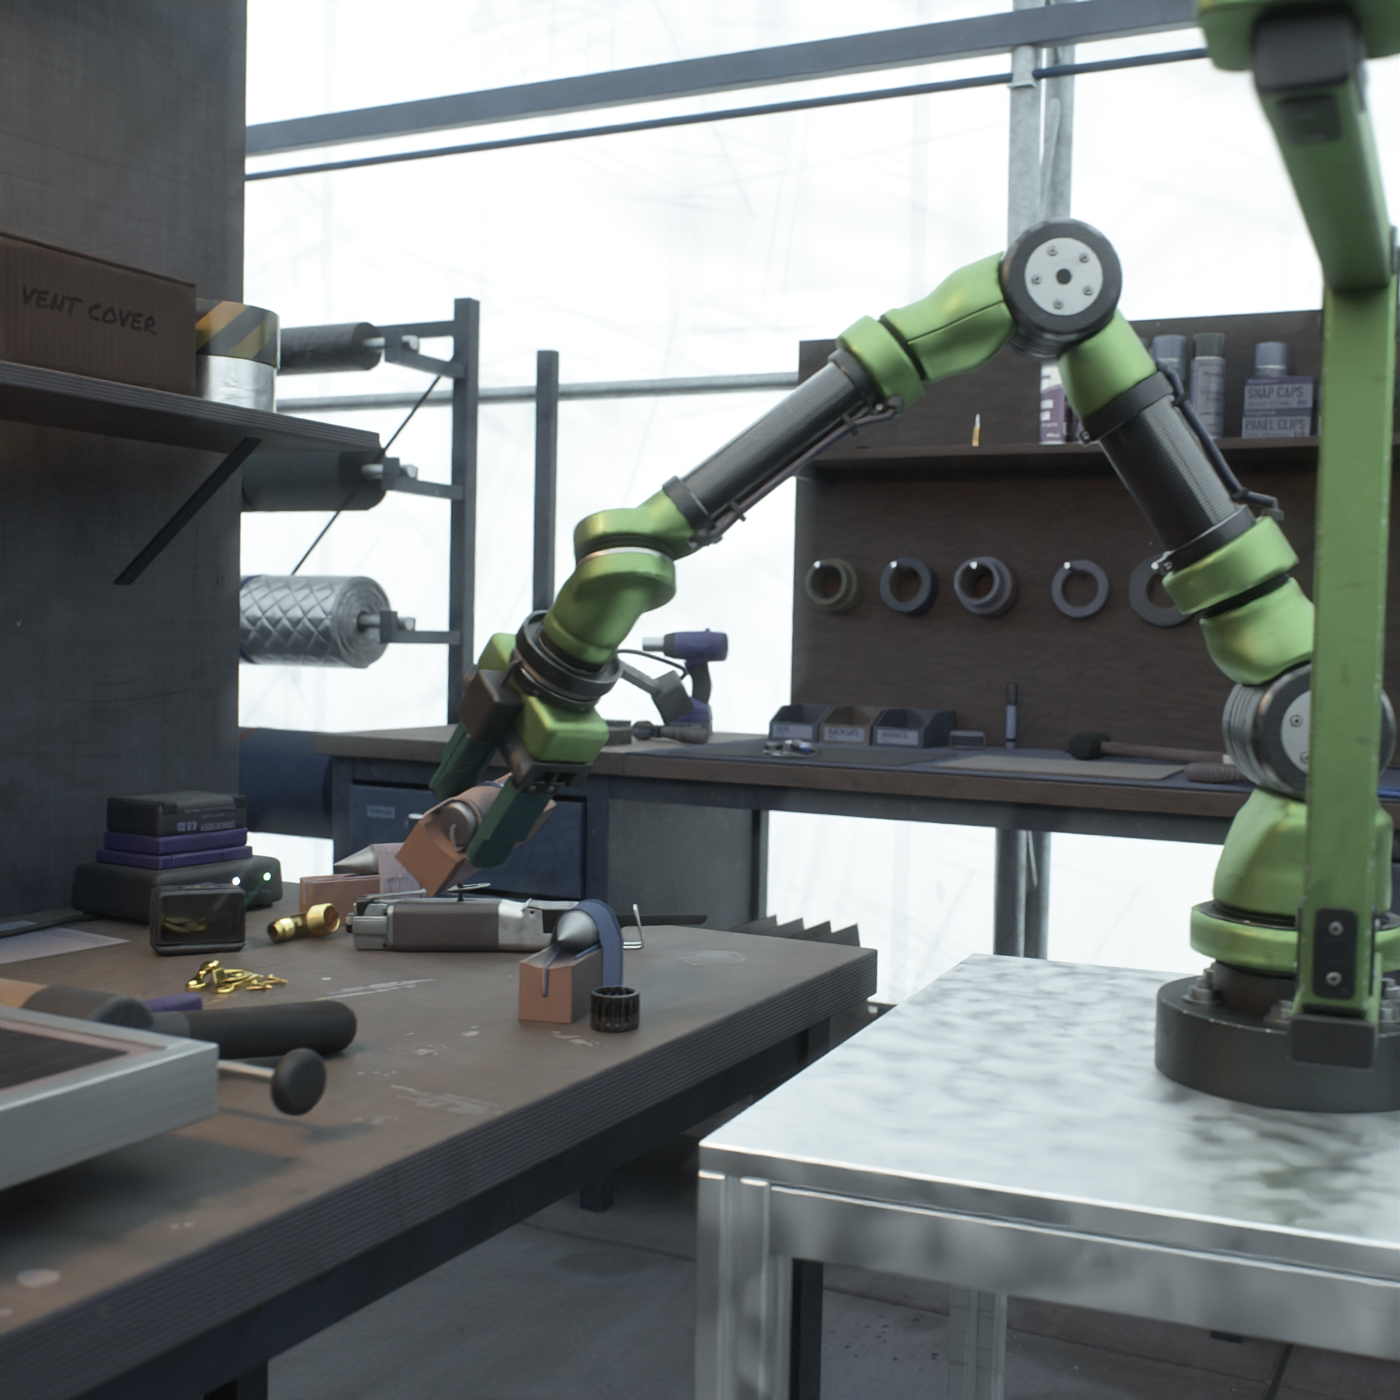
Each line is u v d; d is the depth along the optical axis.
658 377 4.237
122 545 1.558
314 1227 0.740
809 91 4.027
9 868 1.456
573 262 4.339
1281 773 0.943
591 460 4.330
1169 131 3.648
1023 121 3.456
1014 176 3.472
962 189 3.862
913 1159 0.809
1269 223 3.560
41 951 1.261
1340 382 0.752
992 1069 0.984
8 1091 0.689
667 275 4.215
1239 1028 0.924
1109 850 3.753
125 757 1.571
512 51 4.405
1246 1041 0.922
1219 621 0.964
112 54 1.523
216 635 1.673
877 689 3.559
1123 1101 0.922
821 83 4.013
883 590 3.484
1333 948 0.759
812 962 1.302
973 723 3.465
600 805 3.061
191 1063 0.753
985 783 2.700
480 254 4.469
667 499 0.953
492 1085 0.927
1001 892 3.576
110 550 1.545
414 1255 0.864
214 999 1.121
